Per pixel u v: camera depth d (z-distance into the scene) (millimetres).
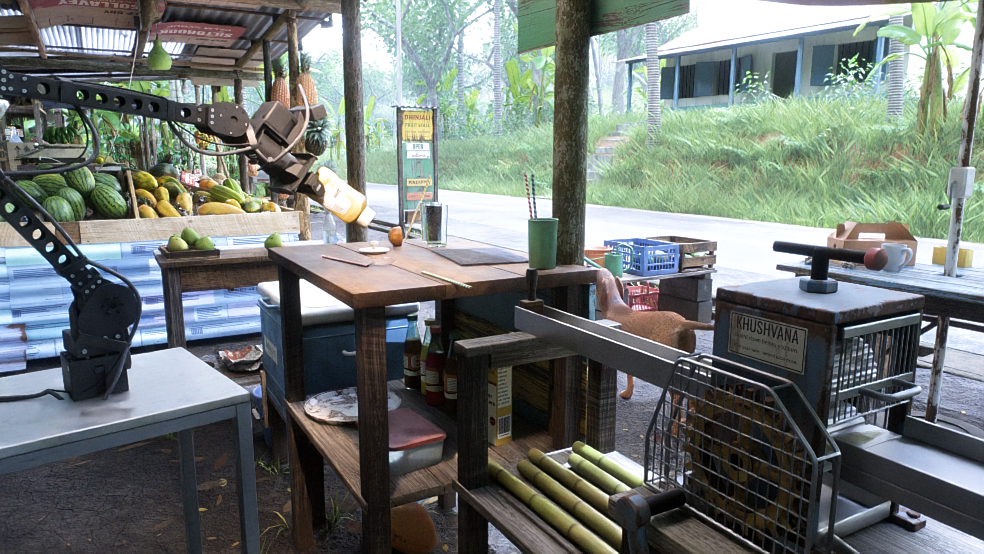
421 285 1347
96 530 2130
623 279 4333
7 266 3647
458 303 2127
